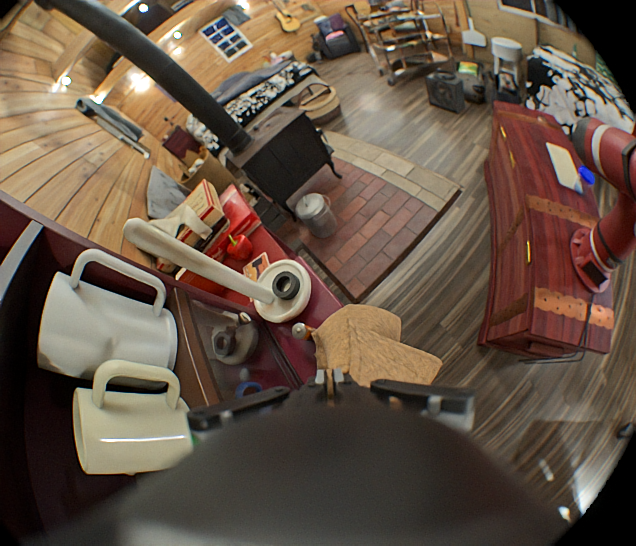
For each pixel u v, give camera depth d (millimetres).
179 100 792
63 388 204
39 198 356
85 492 100
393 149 1324
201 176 1586
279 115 1129
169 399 166
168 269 767
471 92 930
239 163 1102
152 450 118
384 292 1050
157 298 221
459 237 904
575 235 223
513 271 474
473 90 898
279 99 1863
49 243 137
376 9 1368
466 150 989
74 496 79
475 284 791
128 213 820
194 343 225
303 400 79
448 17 878
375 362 189
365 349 199
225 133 1020
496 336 517
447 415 57
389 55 1915
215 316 360
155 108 2609
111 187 814
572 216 237
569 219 246
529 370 483
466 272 835
